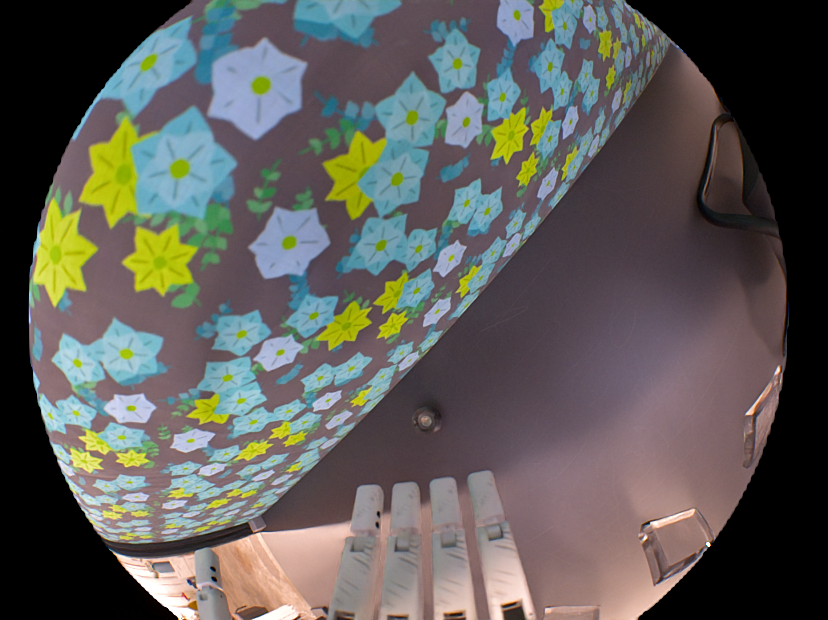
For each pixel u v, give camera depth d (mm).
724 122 102
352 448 344
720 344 152
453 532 92
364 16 54
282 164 83
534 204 233
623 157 230
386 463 316
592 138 215
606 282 232
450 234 183
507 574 65
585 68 127
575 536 191
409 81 85
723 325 152
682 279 187
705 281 170
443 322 287
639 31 97
